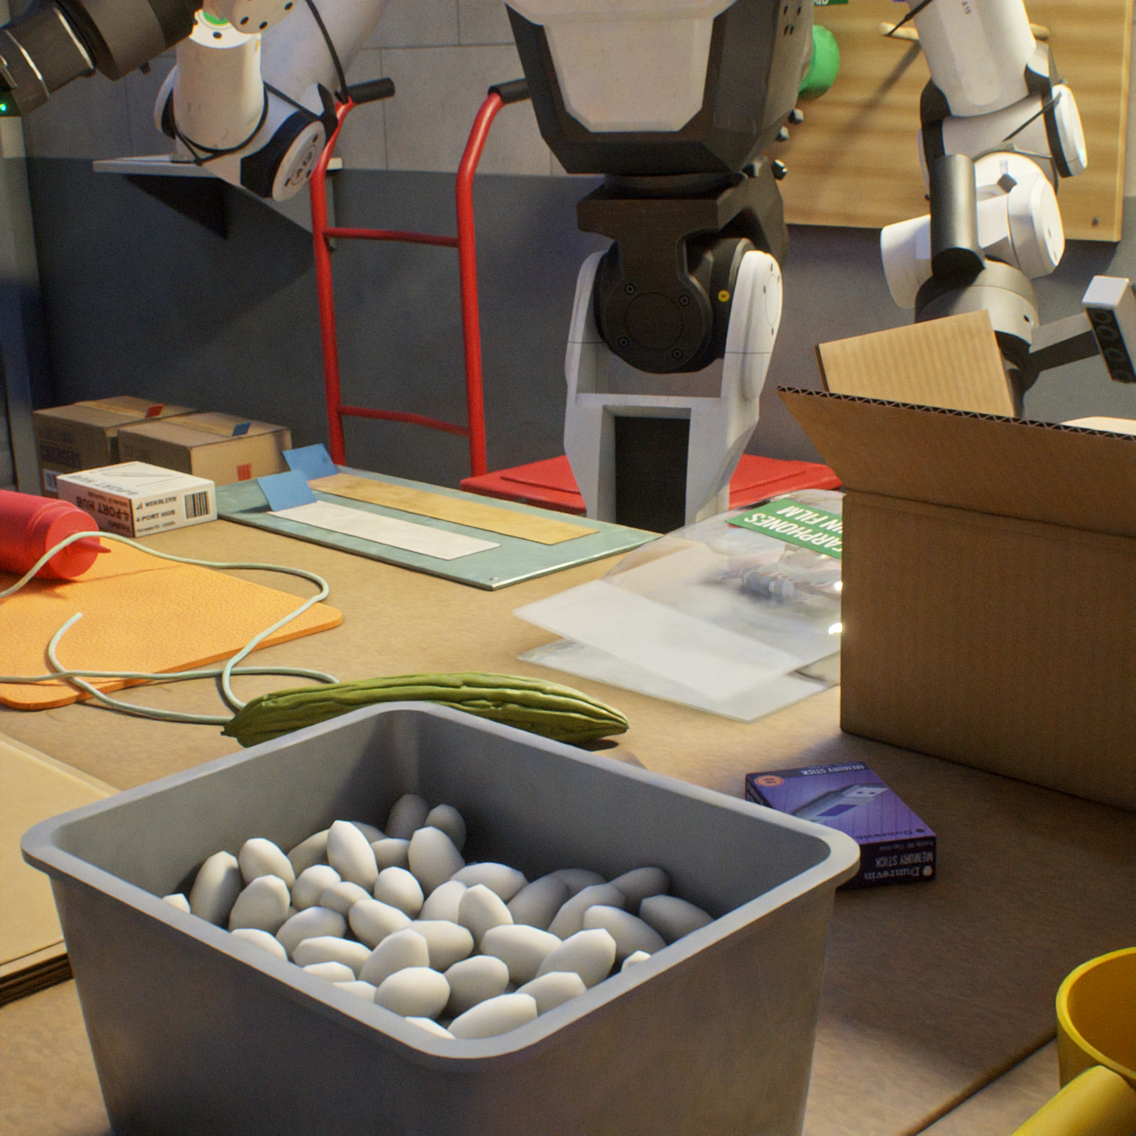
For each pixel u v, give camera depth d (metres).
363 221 3.205
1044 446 0.747
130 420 3.276
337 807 0.647
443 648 1.063
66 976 0.692
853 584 0.888
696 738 0.913
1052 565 0.808
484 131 2.672
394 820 0.654
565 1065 0.456
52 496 3.411
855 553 0.882
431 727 0.655
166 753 0.915
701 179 1.613
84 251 3.890
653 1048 0.483
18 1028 0.658
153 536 1.334
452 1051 0.432
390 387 3.254
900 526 0.860
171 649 1.061
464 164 2.666
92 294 3.905
